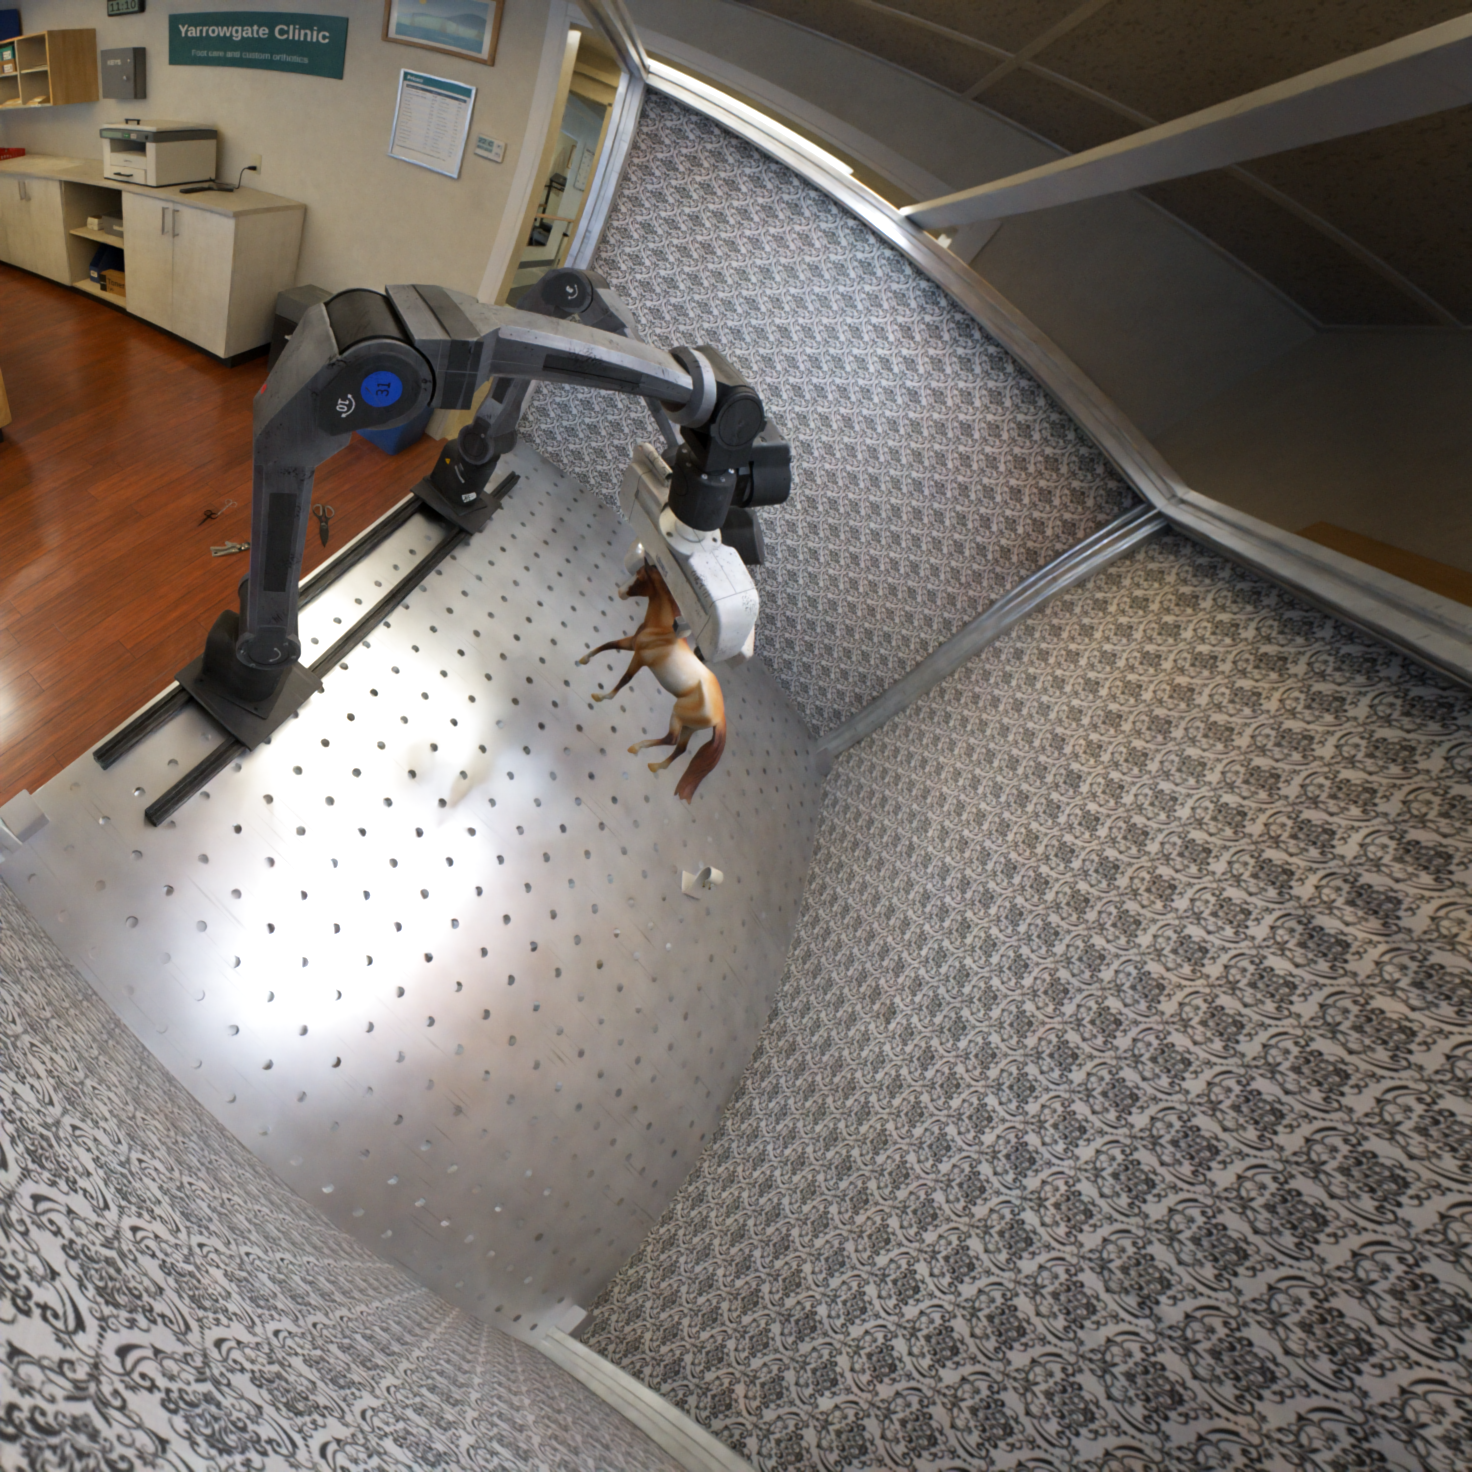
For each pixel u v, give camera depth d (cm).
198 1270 11.9
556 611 71.9
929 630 24.9
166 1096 35.0
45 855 57.0
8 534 198.9
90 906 54.4
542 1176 36.3
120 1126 20.7
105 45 171.9
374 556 76.2
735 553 27.5
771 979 40.8
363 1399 6.3
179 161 190.4
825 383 30.0
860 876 32.3
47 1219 9.5
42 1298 6.4
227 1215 19.6
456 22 70.4
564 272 40.4
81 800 59.9
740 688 65.0
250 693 60.1
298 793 59.9
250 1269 14.5
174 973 51.1
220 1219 18.3
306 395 27.3
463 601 72.5
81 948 52.4
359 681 66.4
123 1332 6.5
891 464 23.7
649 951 47.6
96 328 278.6
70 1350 5.1
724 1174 23.5
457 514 77.1
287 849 56.9
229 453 220.0
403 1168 39.8
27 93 207.6
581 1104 40.1
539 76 70.2
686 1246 18.8
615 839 55.1
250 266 206.3
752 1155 21.5
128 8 138.4
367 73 116.3
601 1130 37.6
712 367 19.3
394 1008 48.4
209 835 57.9
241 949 52.1
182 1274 11.0
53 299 302.7
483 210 135.5
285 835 57.7
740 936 45.7
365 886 54.7
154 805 57.5
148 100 194.1
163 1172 19.2
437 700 65.0
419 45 89.5
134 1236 11.7
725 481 24.1
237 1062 46.7
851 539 38.1
